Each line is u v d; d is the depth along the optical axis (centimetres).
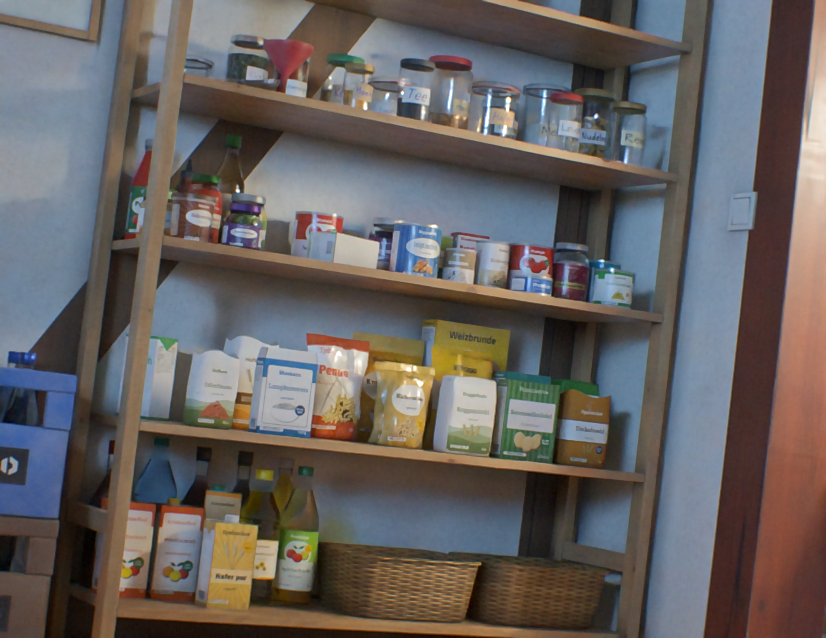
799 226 357.1
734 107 378.2
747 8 378.5
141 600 337.2
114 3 356.7
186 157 364.2
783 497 355.6
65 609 347.6
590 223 409.4
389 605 353.0
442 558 376.7
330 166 379.7
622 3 409.6
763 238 363.7
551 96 375.3
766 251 362.3
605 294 376.6
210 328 366.9
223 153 368.0
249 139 370.7
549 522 406.1
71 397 321.3
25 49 348.0
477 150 369.5
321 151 378.7
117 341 357.4
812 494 359.2
